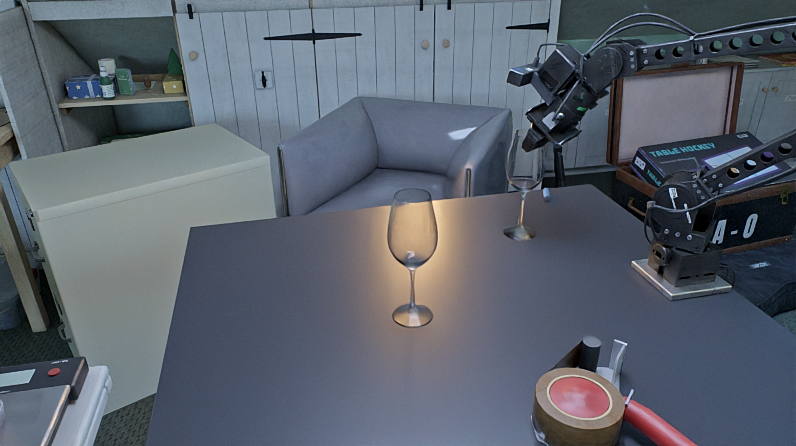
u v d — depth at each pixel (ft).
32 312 7.236
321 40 8.148
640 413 2.443
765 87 11.672
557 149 9.283
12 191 8.187
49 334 7.320
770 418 2.591
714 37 2.985
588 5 9.496
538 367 2.901
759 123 12.024
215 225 4.336
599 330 3.162
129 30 8.423
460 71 8.768
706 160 8.775
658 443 2.365
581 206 4.566
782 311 7.544
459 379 2.830
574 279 3.622
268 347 3.062
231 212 6.170
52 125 7.815
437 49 8.549
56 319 7.601
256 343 3.092
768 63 11.837
